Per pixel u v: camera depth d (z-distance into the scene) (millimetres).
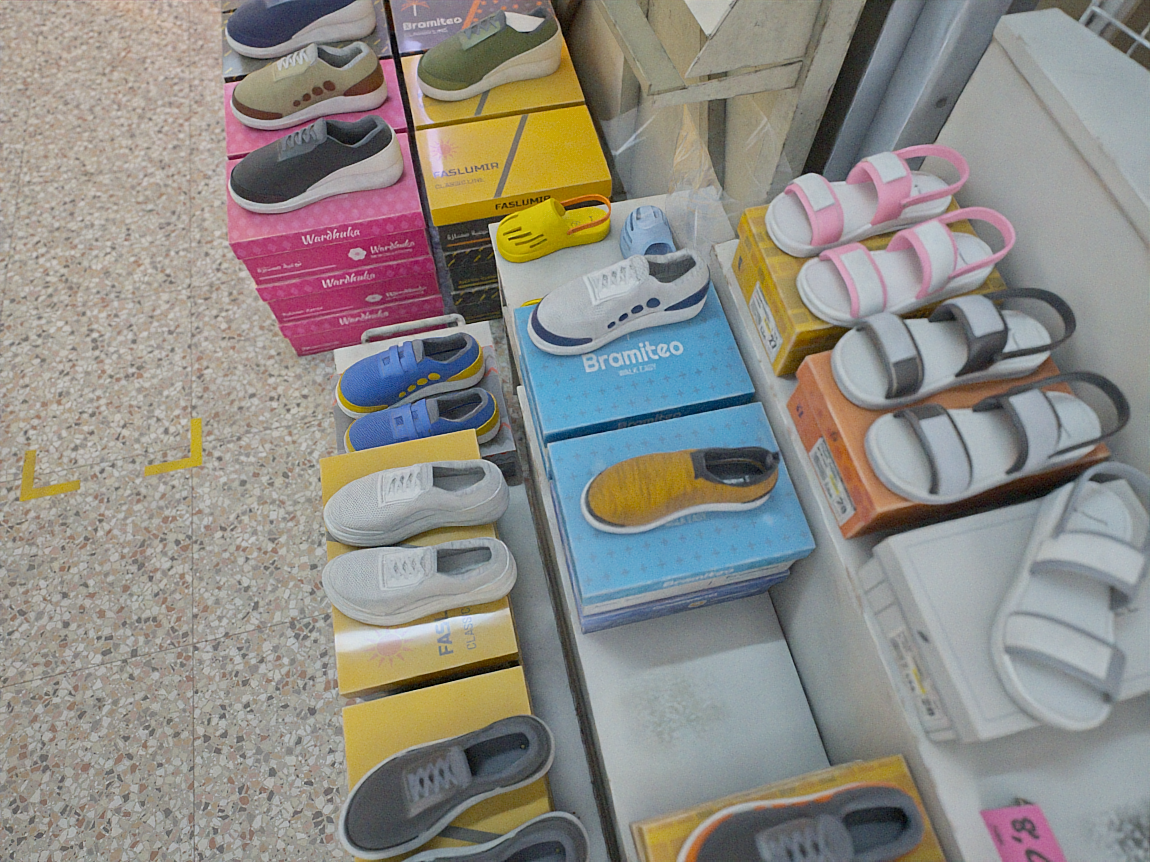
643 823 598
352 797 692
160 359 1552
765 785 688
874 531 647
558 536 877
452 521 847
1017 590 531
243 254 1266
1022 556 558
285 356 1559
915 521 652
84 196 1752
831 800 542
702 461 642
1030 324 634
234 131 1355
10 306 1607
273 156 1207
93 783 1190
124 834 1158
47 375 1530
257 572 1349
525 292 1038
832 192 665
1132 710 588
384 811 667
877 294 622
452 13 1516
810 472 678
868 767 600
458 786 663
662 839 575
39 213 1727
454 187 1300
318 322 1469
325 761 1209
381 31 1487
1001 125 649
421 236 1334
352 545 839
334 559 805
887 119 878
